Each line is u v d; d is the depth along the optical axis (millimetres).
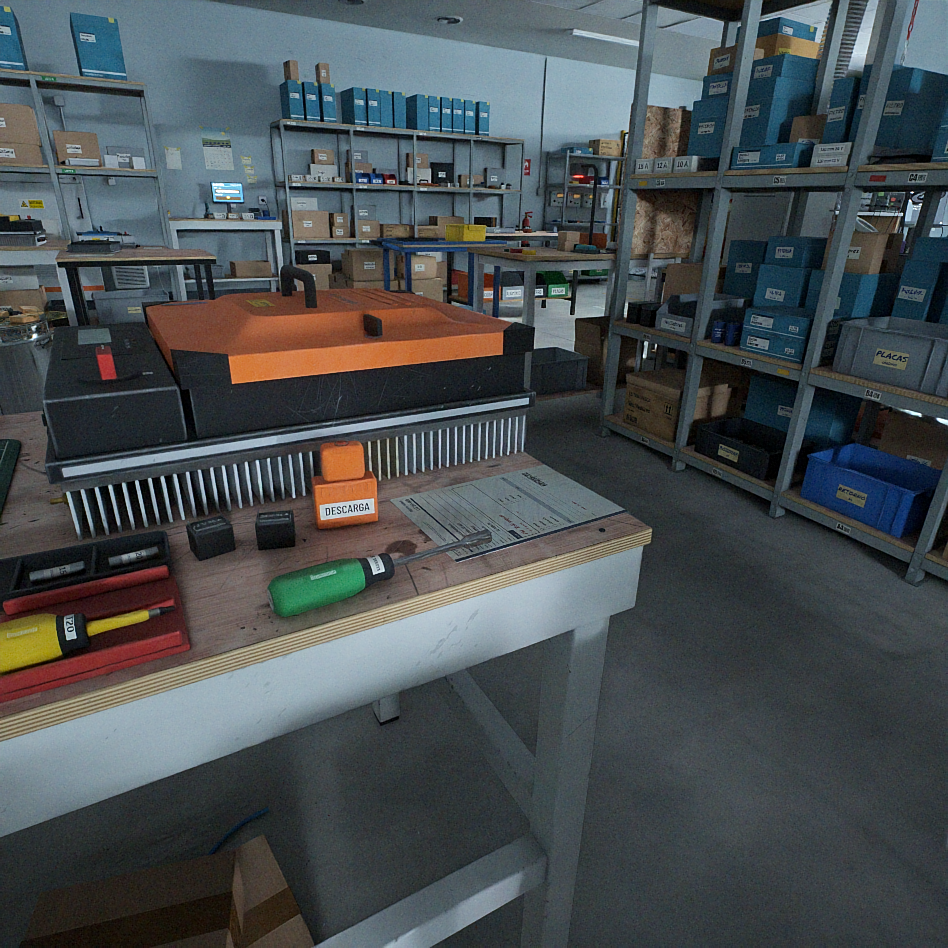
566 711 691
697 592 1951
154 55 6417
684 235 3086
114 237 5130
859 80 2174
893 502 2045
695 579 2020
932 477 2188
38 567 529
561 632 623
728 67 2602
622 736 1410
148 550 541
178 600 488
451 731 1412
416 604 512
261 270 7229
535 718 1454
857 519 2161
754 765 1344
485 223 8500
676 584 1990
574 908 1061
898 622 1830
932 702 1531
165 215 5205
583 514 652
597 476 2779
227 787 1263
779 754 1373
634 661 1646
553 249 3182
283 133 6811
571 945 1007
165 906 789
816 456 2299
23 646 398
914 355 1911
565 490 707
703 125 2702
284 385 632
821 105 2479
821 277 2384
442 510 653
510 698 1512
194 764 466
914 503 2012
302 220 7282
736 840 1182
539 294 6693
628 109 9378
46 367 2607
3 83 4738
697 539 2267
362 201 7956
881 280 2320
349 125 7107
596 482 2718
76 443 552
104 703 410
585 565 605
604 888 1093
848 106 2195
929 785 1306
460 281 6603
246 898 898
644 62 2602
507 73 8284
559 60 8573
